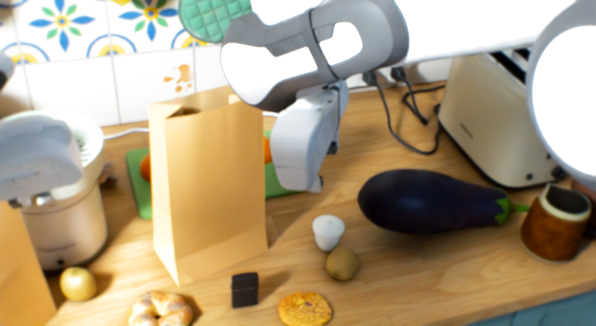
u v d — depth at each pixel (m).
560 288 1.025
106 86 1.223
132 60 1.210
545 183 1.213
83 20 1.132
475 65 1.201
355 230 1.093
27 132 0.463
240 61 0.607
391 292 0.991
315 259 1.034
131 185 1.142
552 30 0.310
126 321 0.913
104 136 1.248
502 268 1.048
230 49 0.616
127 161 1.181
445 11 0.443
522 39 0.428
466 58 1.225
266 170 1.189
